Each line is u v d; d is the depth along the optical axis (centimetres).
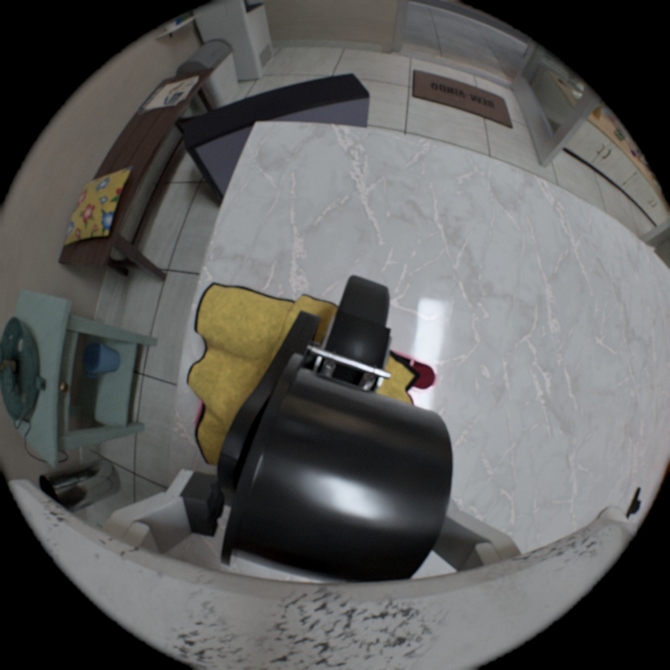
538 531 31.5
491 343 35.3
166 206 130.3
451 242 37.0
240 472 9.6
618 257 36.9
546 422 33.8
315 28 127.9
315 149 39.2
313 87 86.1
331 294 36.3
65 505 67.8
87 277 104.6
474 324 35.6
